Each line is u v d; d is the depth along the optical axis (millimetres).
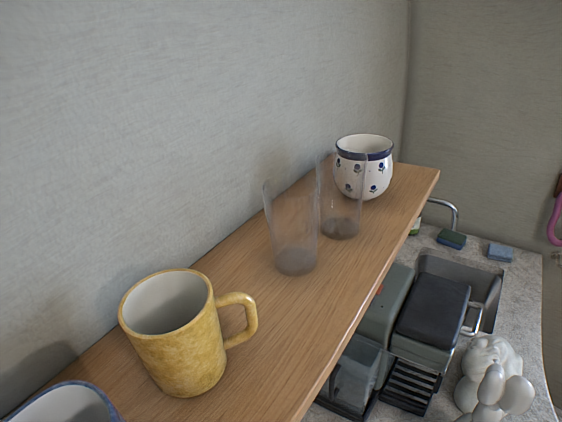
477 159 1158
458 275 1235
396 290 701
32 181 274
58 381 318
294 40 558
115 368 337
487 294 1193
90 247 343
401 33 1019
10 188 257
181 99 397
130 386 318
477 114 1088
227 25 427
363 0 742
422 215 1382
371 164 527
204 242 491
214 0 397
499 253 1144
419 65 1121
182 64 386
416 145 1260
